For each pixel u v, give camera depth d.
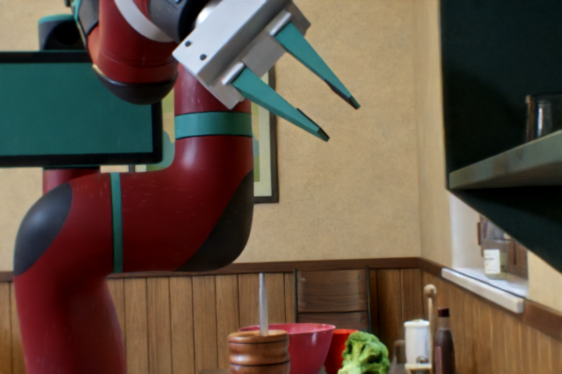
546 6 1.373
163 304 4.953
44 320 1.398
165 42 1.041
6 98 1.443
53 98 1.455
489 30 1.376
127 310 4.960
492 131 1.371
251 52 0.898
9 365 4.975
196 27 0.926
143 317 4.955
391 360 4.900
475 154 1.371
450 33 1.378
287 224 4.940
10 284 4.993
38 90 1.452
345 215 4.930
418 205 4.917
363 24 4.955
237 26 0.885
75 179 1.387
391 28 4.949
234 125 1.401
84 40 1.163
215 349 4.937
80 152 1.459
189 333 4.944
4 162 1.439
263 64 0.922
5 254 4.993
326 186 4.938
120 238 1.349
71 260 1.359
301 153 4.948
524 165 0.844
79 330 1.408
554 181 1.175
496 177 0.994
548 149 0.751
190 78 1.404
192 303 4.950
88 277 1.382
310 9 4.968
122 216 1.347
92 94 1.465
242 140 1.409
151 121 1.479
